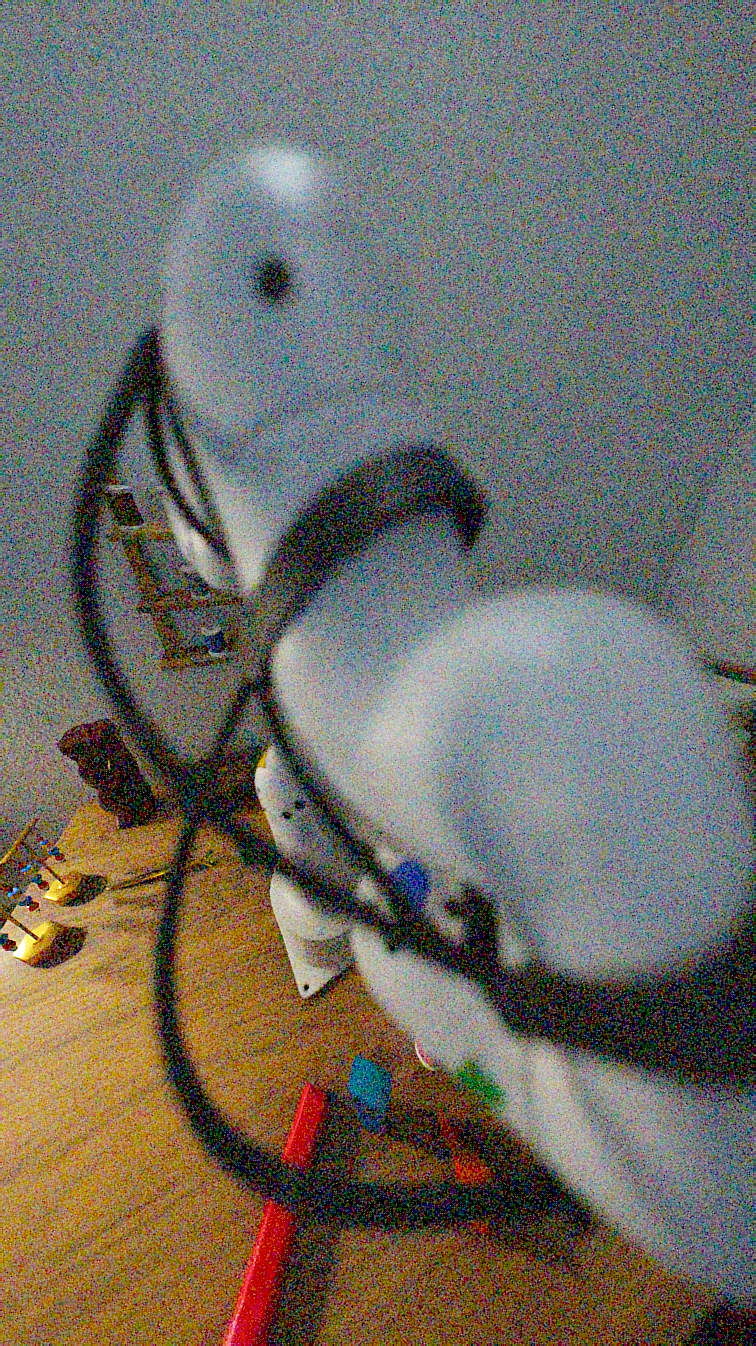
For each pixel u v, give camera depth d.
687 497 0.690
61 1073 0.275
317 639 0.078
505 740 0.052
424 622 0.076
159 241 0.313
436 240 0.375
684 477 0.661
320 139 0.318
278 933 0.358
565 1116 0.069
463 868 0.064
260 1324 0.184
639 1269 0.199
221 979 0.324
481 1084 0.084
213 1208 0.218
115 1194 0.225
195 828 0.091
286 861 0.064
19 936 0.370
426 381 0.434
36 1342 0.192
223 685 0.541
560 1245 0.204
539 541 0.616
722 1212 0.052
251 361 0.068
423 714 0.062
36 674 0.444
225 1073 0.268
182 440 0.102
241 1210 0.217
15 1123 0.254
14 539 0.374
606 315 0.471
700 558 0.738
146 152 0.291
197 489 0.110
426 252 0.377
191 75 0.284
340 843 0.080
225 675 0.534
